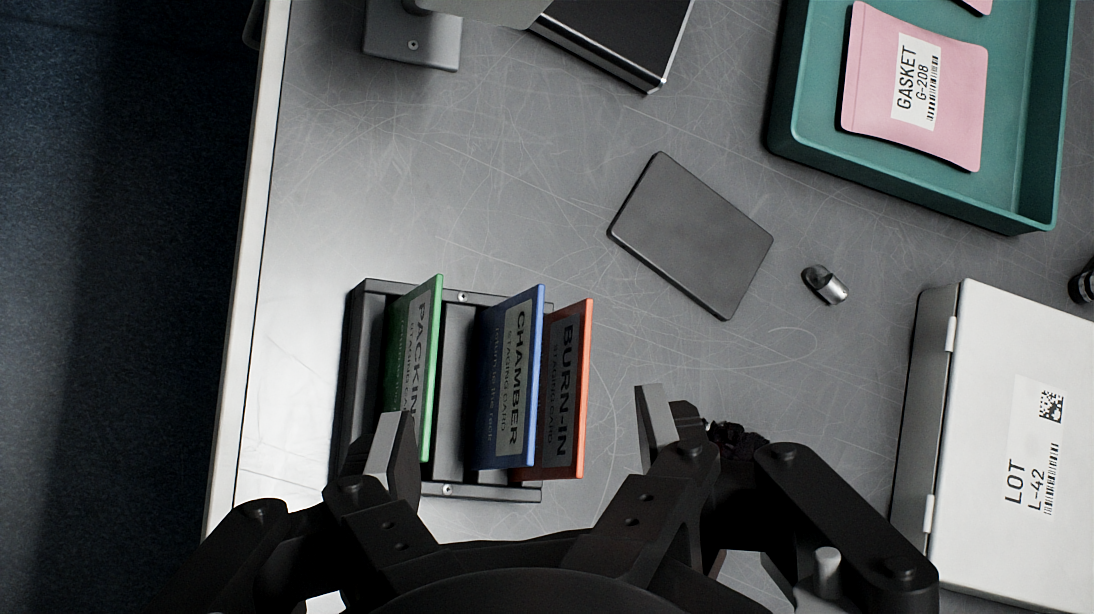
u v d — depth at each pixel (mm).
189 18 1518
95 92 1458
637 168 753
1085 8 931
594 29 728
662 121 767
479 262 702
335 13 695
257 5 725
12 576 1333
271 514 231
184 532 1409
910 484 767
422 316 570
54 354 1389
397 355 608
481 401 636
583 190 736
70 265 1413
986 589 739
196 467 1427
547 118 735
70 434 1381
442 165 704
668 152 764
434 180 700
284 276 657
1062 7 877
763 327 768
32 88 1431
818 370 779
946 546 732
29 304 1388
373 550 203
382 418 275
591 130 746
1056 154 840
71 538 1362
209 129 1503
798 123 802
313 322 658
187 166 1485
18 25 1438
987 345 772
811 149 768
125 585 1375
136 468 1401
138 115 1473
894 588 184
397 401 595
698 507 222
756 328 766
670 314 744
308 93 680
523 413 570
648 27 743
